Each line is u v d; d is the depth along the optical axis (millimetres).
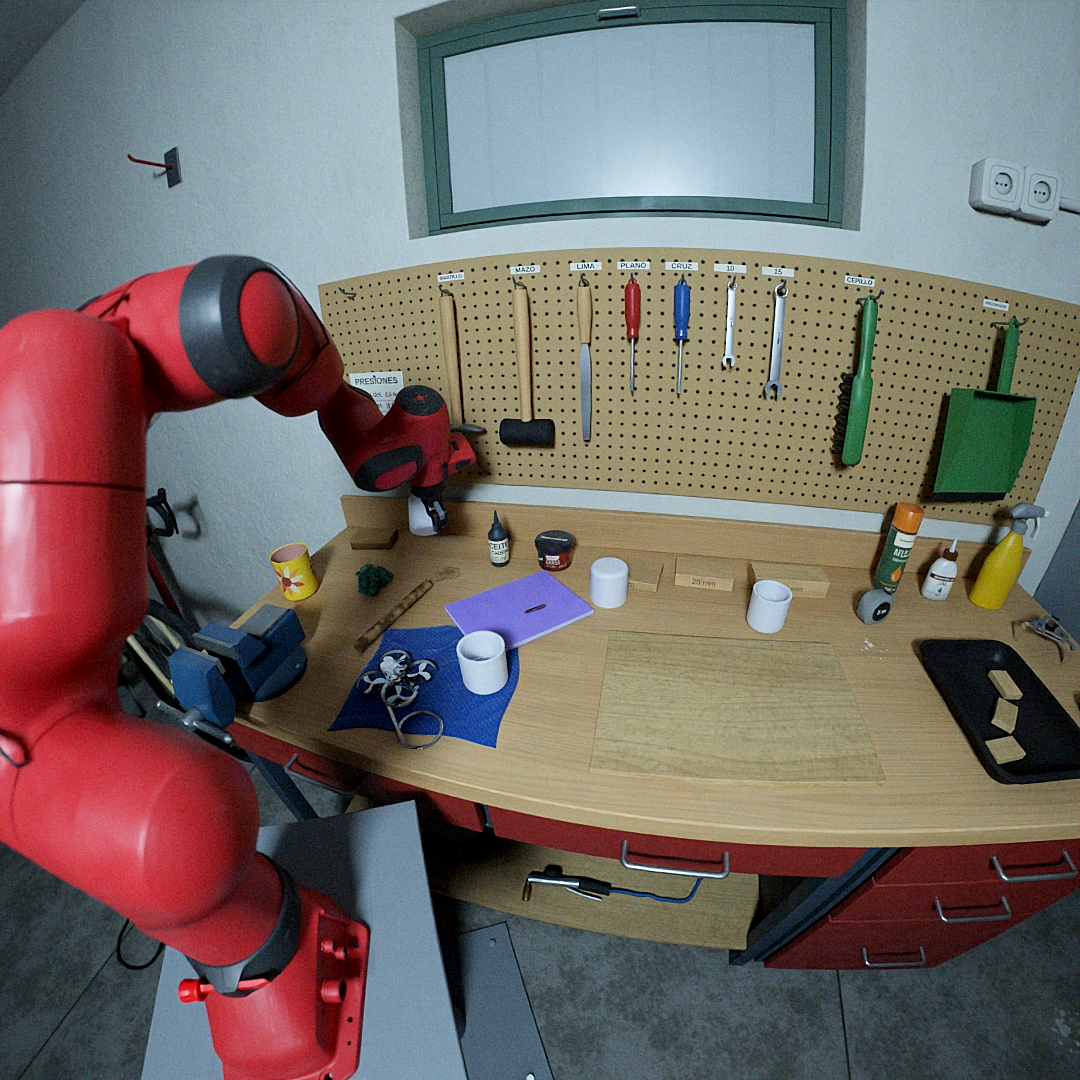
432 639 781
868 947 625
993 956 691
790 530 905
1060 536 728
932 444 736
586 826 535
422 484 756
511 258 788
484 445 1000
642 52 617
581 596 880
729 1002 780
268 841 469
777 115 620
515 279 807
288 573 859
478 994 839
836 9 476
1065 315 530
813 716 561
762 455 855
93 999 664
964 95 434
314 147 747
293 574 864
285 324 267
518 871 1019
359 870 448
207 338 225
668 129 688
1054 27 324
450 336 852
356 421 629
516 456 994
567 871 1014
